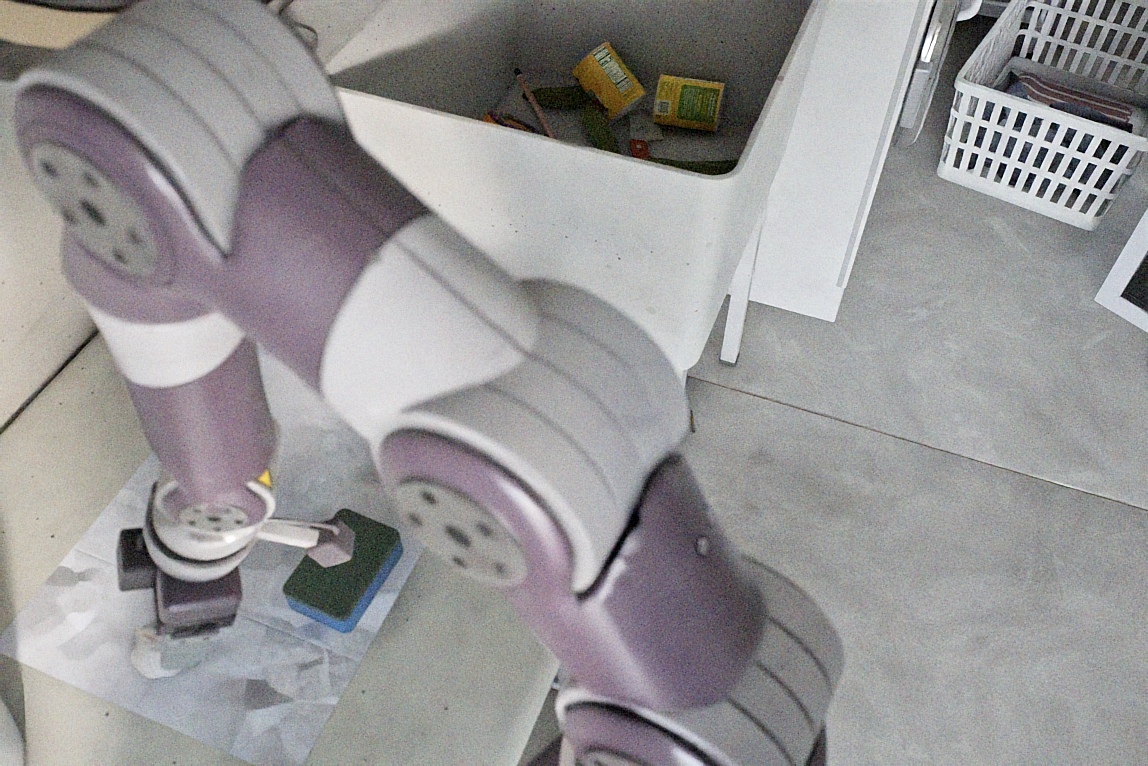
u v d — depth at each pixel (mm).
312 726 786
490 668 817
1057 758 1495
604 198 1082
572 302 346
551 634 370
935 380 1976
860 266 2189
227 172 311
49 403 1000
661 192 1043
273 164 316
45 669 818
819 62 1643
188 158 301
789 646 408
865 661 1596
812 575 1696
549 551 323
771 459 1853
